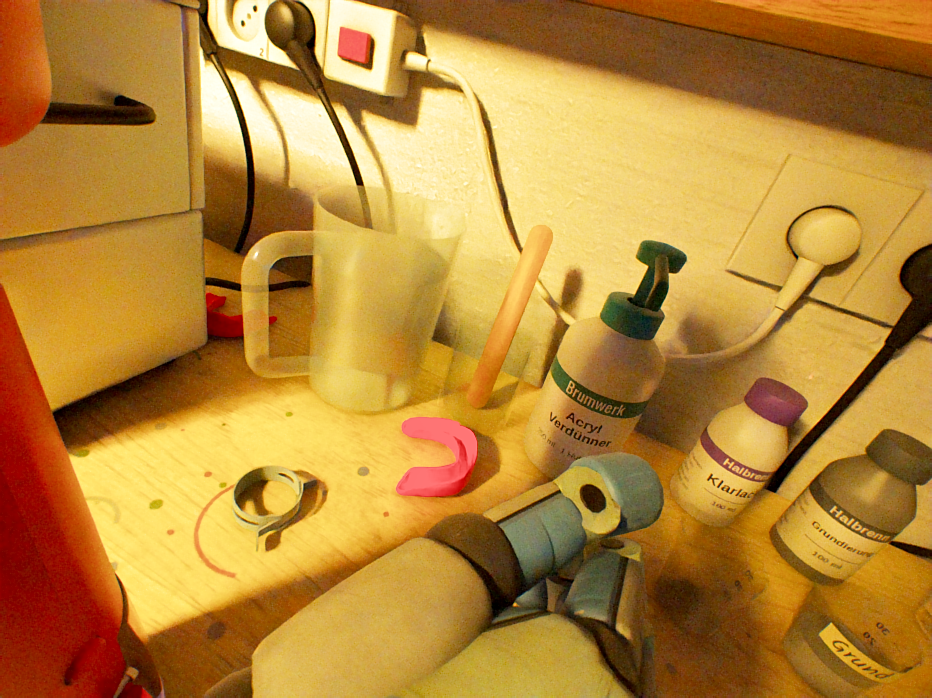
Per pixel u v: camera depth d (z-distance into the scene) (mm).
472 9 352
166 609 195
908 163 287
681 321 377
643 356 271
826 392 354
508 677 57
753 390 287
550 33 337
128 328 269
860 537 270
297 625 59
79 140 208
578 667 61
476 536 76
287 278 478
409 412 342
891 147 287
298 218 496
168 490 242
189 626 192
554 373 301
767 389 279
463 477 276
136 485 240
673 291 370
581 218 378
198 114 254
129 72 215
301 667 53
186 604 199
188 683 176
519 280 338
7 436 75
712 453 300
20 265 208
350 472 281
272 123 463
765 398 278
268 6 352
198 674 179
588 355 274
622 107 337
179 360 331
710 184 333
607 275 387
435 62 360
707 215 341
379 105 411
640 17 313
